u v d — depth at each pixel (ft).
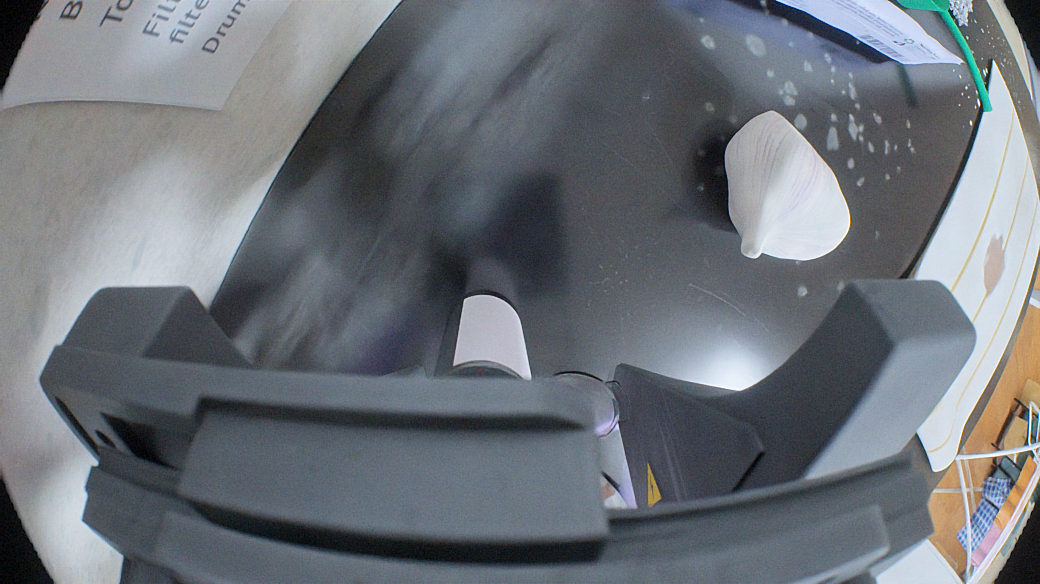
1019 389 5.146
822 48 0.670
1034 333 4.838
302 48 0.476
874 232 0.764
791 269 0.768
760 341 0.798
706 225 0.738
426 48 0.643
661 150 0.704
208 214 0.524
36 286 0.214
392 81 0.652
